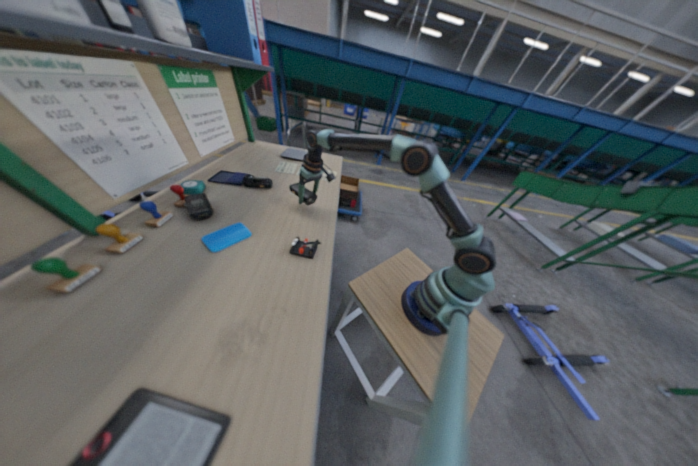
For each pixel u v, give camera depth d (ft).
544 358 3.710
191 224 1.647
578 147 14.351
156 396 0.801
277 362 0.995
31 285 1.055
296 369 0.987
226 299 1.200
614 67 34.570
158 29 1.355
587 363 3.856
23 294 1.015
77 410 0.749
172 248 1.419
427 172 0.997
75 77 1.202
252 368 0.956
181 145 2.072
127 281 1.170
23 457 0.650
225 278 1.311
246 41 2.158
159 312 1.072
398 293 1.890
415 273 2.154
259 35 2.323
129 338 0.955
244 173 2.476
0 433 0.677
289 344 1.071
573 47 32.195
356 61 8.565
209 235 1.575
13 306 0.967
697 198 3.942
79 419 0.733
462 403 0.421
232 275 1.339
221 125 2.692
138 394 0.795
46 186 1.102
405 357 1.436
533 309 4.715
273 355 1.016
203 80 2.254
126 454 0.680
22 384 0.774
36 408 0.734
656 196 4.448
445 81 9.071
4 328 0.896
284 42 8.128
